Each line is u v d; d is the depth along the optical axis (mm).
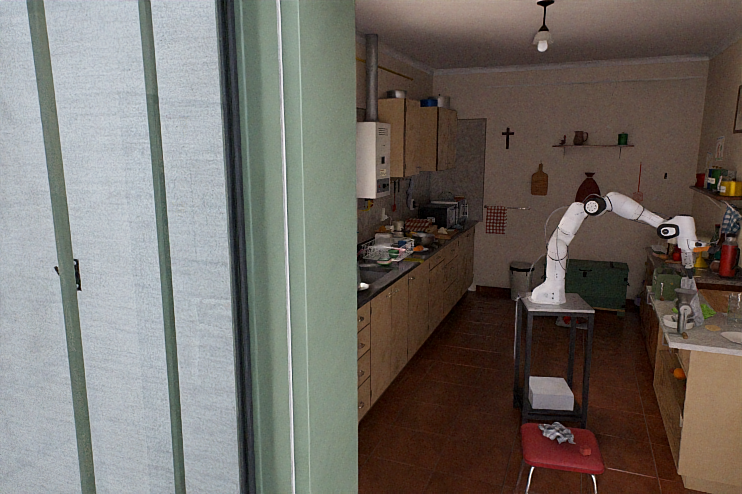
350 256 1000
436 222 5837
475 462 3126
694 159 5690
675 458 3009
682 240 2967
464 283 6228
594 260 6206
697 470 2859
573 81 5965
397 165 4743
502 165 6386
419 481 2950
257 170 722
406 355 4236
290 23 776
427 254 4549
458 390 4032
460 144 6518
